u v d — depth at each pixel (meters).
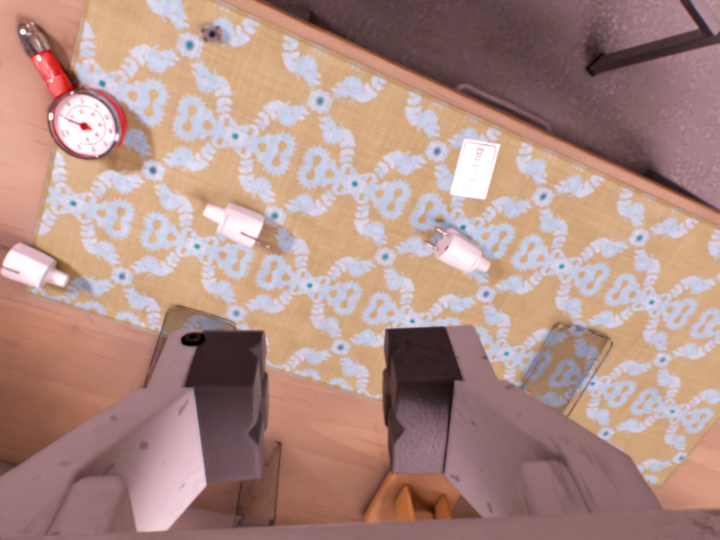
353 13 1.331
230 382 0.083
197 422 0.084
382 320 0.685
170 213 0.610
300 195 0.611
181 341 0.091
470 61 1.395
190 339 0.091
